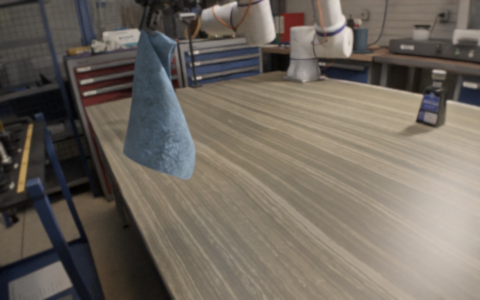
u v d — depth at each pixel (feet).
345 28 4.690
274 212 1.814
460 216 1.627
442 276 1.255
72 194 7.169
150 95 1.408
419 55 6.058
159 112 1.429
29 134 3.290
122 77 6.012
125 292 4.345
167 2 1.309
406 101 3.882
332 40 4.729
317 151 2.592
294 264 1.418
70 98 8.873
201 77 6.926
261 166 2.395
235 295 1.274
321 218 1.730
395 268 1.336
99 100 5.900
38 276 4.040
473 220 1.580
